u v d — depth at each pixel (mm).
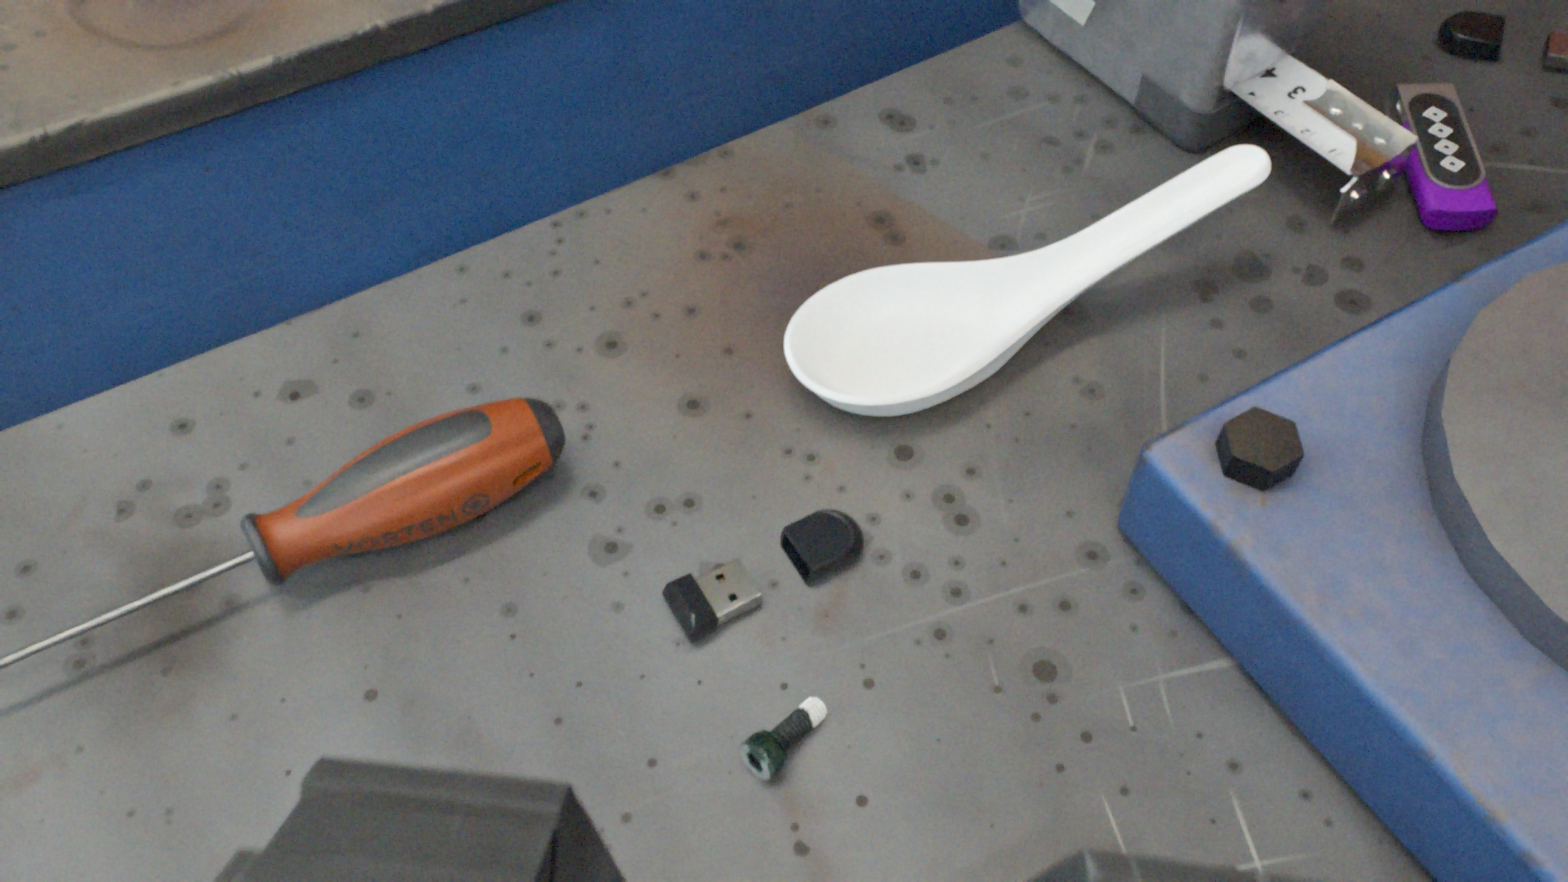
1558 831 275
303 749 319
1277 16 405
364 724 322
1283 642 310
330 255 622
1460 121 425
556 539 351
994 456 367
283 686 328
